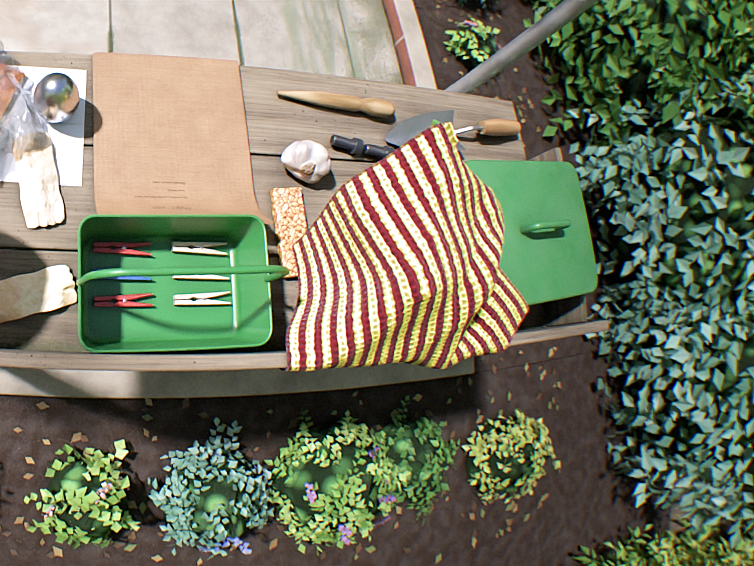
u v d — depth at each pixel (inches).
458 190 17.90
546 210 20.92
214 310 24.74
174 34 67.29
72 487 45.45
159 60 28.63
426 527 46.75
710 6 31.37
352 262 20.41
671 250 37.11
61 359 19.76
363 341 18.26
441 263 17.02
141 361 19.73
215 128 27.48
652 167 42.40
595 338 52.50
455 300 17.37
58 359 19.76
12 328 24.65
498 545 45.01
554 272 19.94
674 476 32.17
